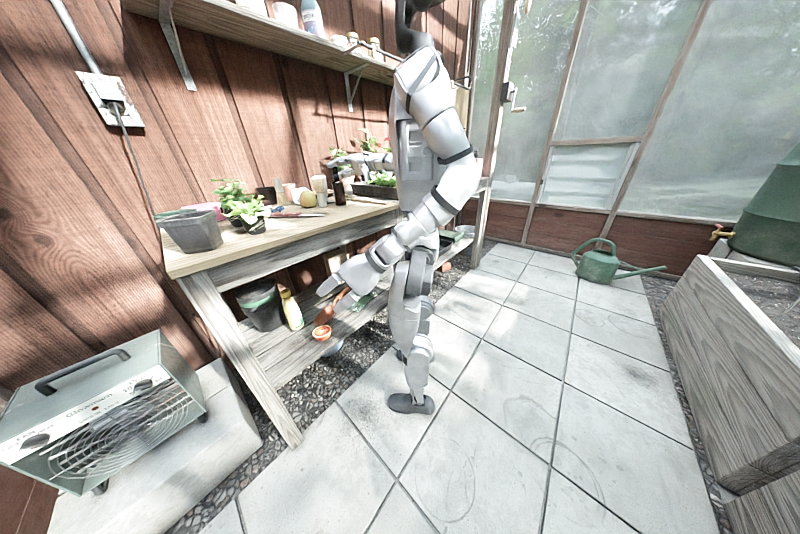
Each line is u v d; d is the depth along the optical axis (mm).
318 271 1293
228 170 843
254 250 480
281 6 830
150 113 663
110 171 636
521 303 1430
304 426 827
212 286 442
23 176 539
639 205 6643
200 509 639
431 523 604
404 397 869
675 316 1111
